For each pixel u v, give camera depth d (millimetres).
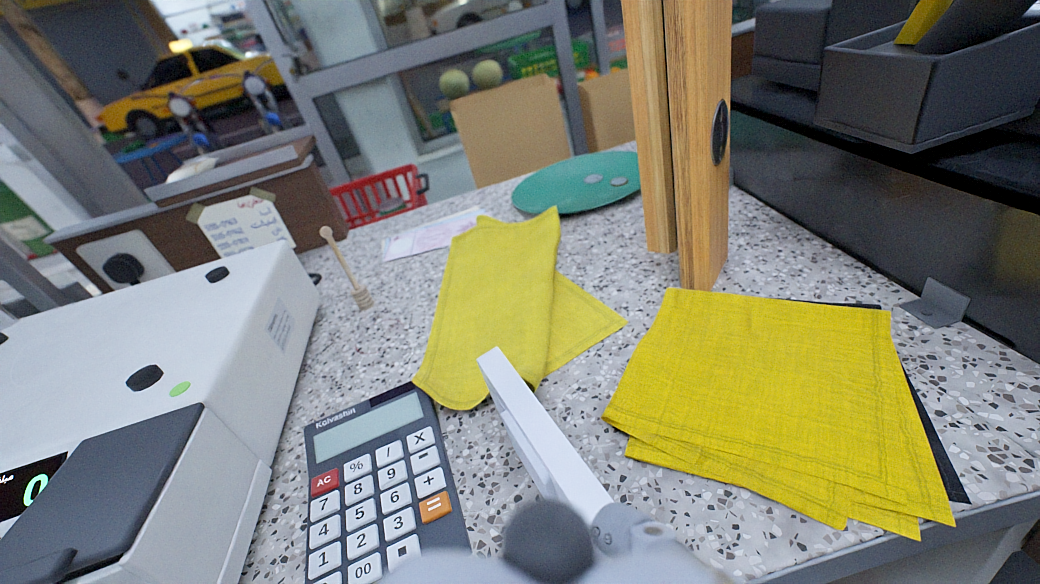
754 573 246
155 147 3325
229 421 337
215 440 317
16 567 235
